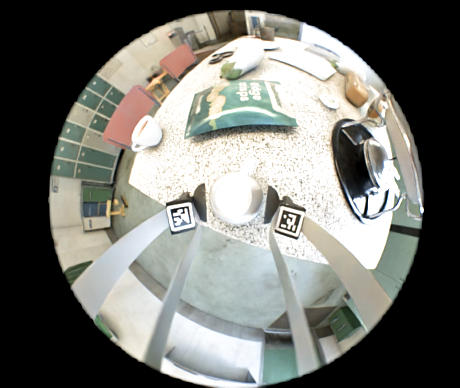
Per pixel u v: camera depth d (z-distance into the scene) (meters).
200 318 0.818
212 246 0.936
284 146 0.142
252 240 0.148
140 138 0.136
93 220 0.887
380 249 0.085
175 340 0.369
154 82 0.661
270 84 0.115
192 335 0.523
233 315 0.879
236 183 0.098
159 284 1.077
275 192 0.093
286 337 0.610
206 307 0.946
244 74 0.157
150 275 1.135
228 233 0.155
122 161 1.356
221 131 0.161
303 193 0.136
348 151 0.116
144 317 0.448
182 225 0.069
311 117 0.132
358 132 0.106
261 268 0.849
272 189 0.093
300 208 0.064
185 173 0.170
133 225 1.195
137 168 0.203
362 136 0.104
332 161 0.126
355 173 0.114
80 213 0.614
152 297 0.795
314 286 0.729
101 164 0.904
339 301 0.603
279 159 0.143
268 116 0.118
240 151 0.154
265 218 0.090
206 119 0.130
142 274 1.051
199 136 0.168
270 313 0.799
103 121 0.587
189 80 0.189
